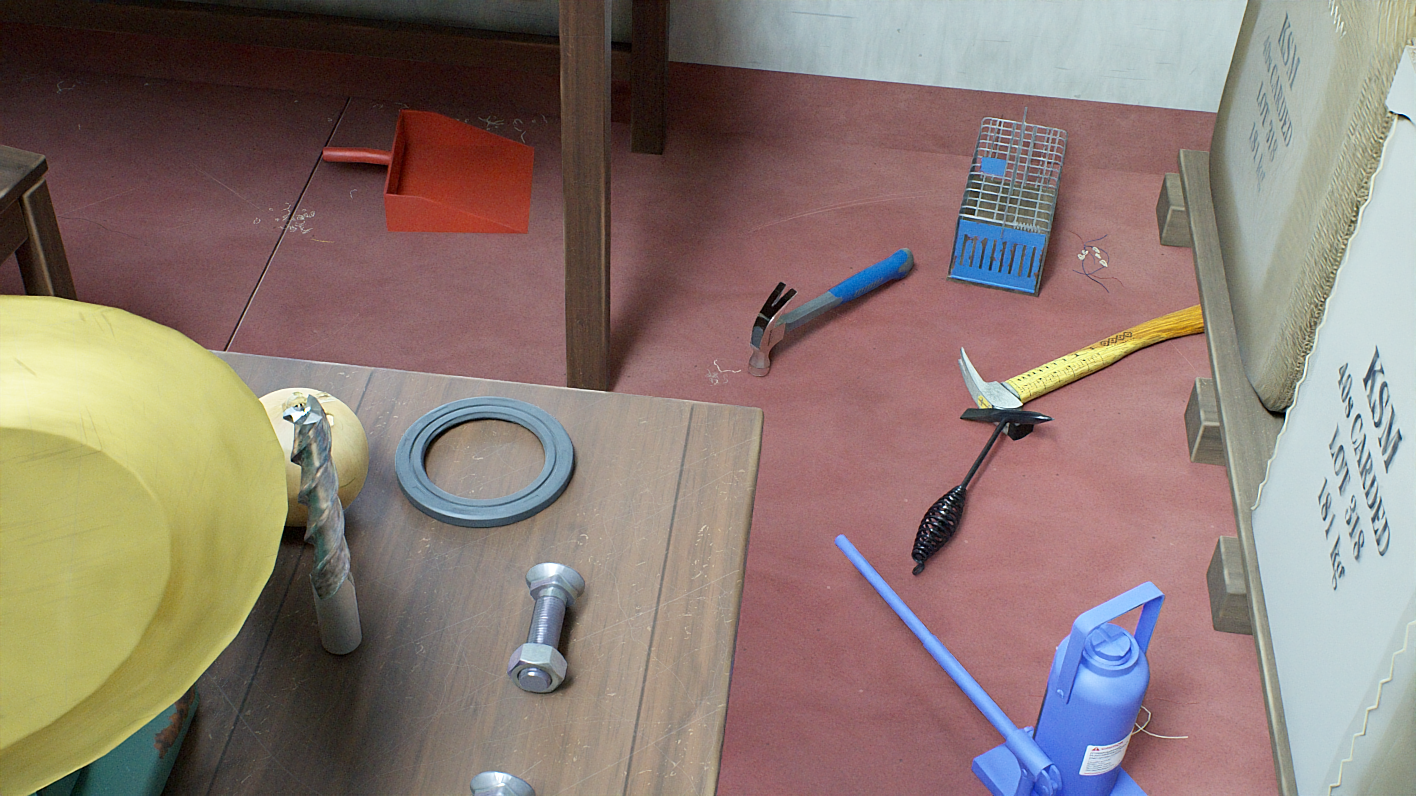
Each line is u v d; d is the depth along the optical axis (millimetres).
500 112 2712
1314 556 1695
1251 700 1906
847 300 2340
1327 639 1628
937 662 1928
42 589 617
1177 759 1843
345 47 2586
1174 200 2488
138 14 2588
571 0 1833
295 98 2718
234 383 658
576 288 2098
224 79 2733
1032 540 2073
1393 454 1497
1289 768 1730
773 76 2618
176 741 716
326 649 765
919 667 1922
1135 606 1618
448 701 749
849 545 1926
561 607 769
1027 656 1940
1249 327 2124
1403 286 1521
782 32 2565
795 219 2534
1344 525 1617
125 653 597
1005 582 2021
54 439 674
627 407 893
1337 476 1655
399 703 747
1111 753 1707
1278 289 2011
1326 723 1606
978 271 2411
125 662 593
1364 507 1564
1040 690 1905
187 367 670
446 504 827
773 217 2536
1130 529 2093
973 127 2639
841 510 2097
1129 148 2633
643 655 772
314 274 2394
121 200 2502
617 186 2578
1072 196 2606
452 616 784
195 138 2626
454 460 859
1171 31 2493
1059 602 2001
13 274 2367
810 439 2188
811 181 2607
